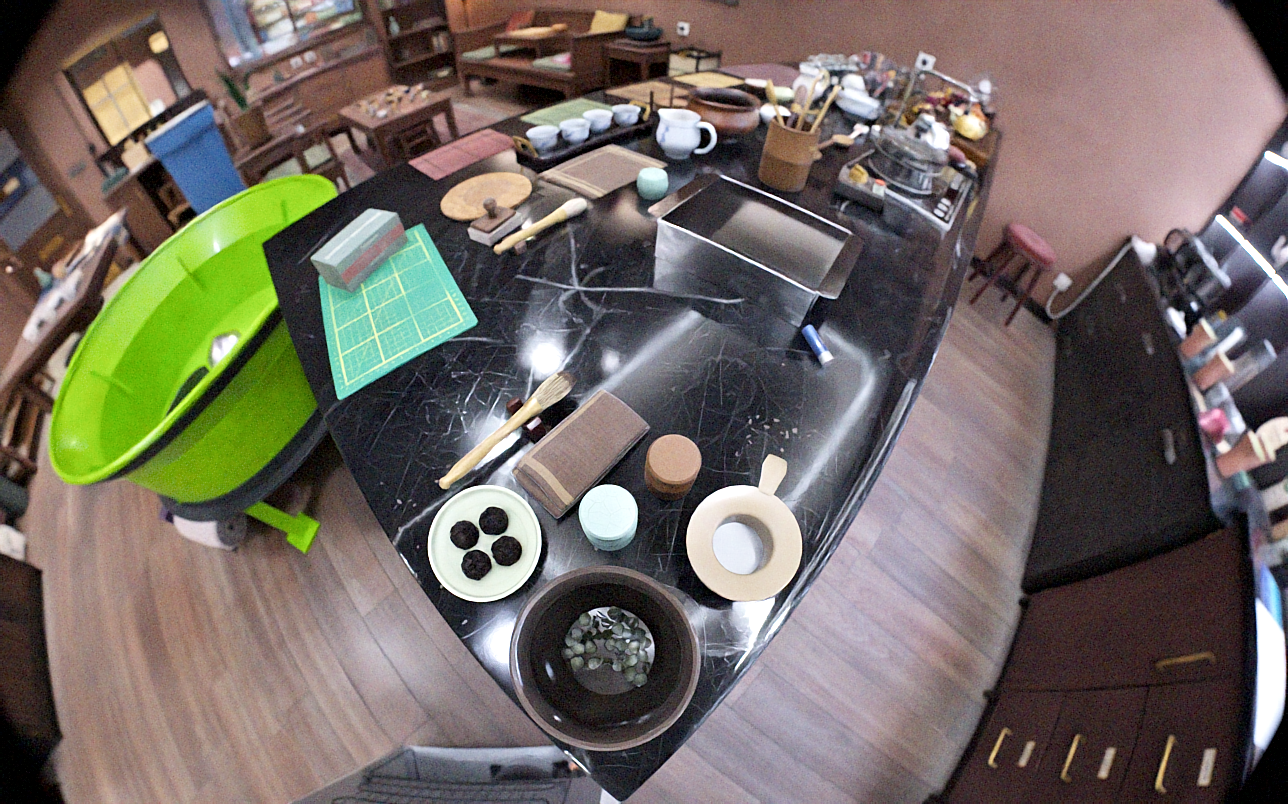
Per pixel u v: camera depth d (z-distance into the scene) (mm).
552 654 244
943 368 1518
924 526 1140
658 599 215
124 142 1411
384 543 1059
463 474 314
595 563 297
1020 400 1448
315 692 783
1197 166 631
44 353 605
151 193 1766
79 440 492
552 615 252
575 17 2602
